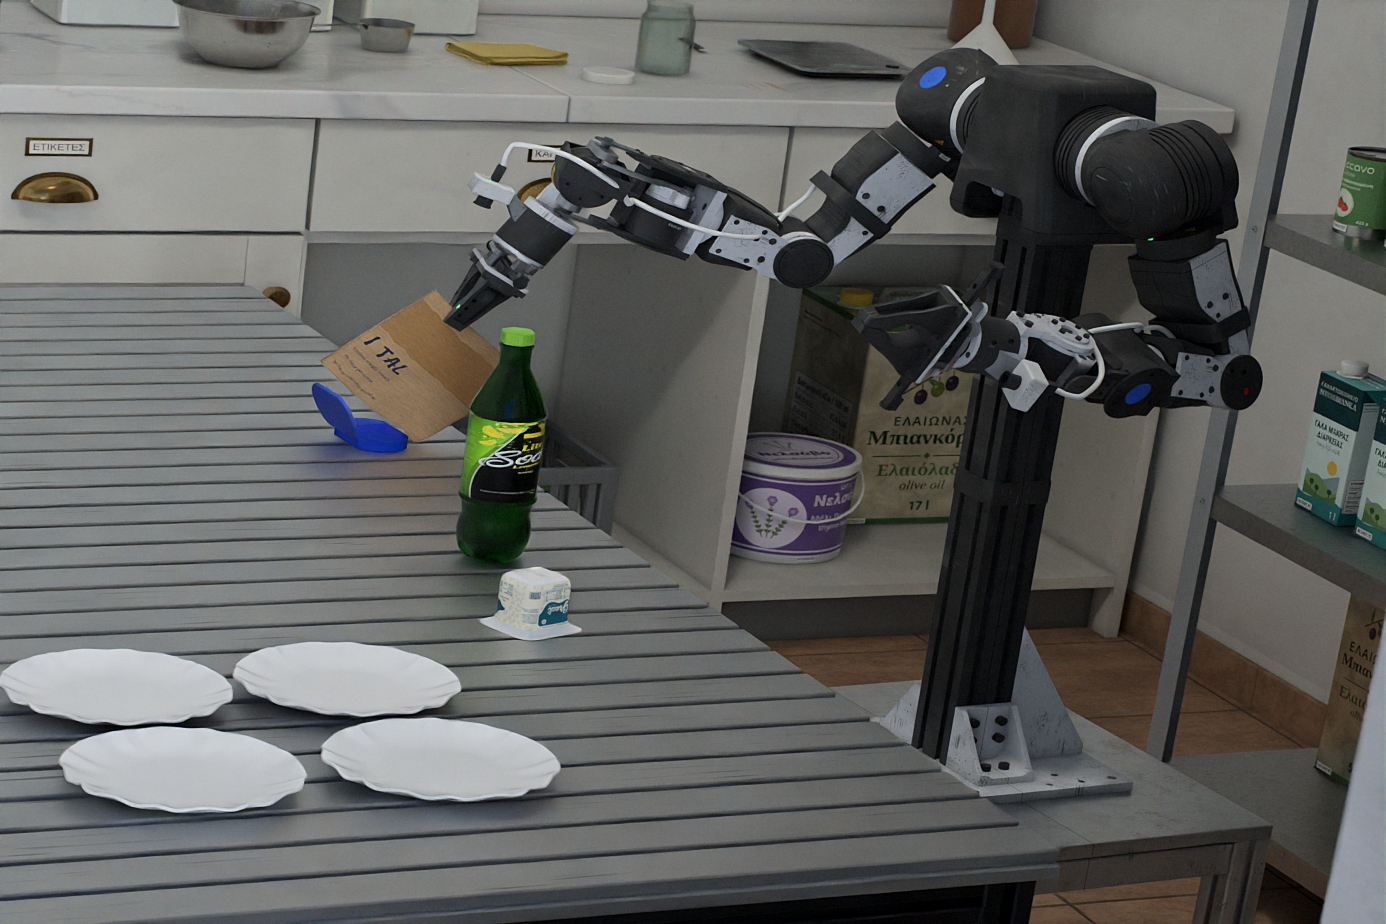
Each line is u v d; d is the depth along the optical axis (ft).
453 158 15.764
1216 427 14.682
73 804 8.523
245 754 8.840
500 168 11.453
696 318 17.152
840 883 8.611
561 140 15.925
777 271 11.685
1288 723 16.965
